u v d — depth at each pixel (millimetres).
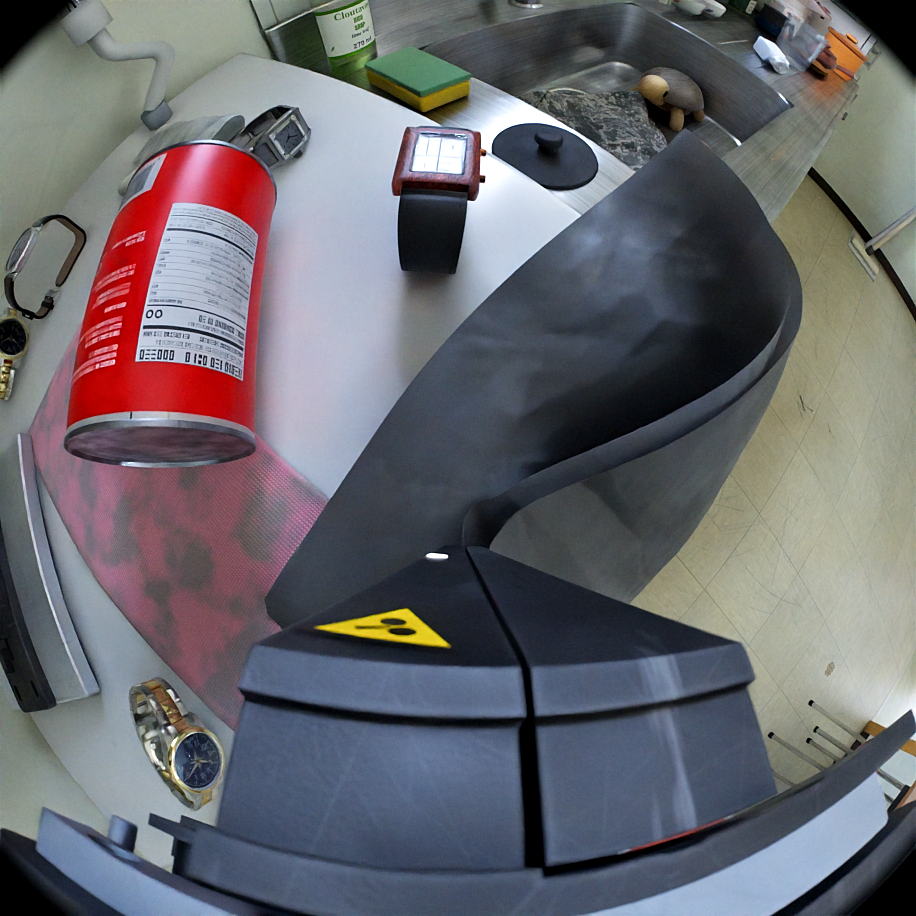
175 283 112
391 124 203
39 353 196
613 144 466
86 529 178
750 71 330
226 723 168
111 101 181
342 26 241
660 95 414
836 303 1130
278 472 180
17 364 187
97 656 173
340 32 248
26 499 166
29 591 159
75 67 104
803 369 1104
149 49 135
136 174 114
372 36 279
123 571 175
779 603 1028
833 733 943
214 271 124
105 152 230
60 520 182
